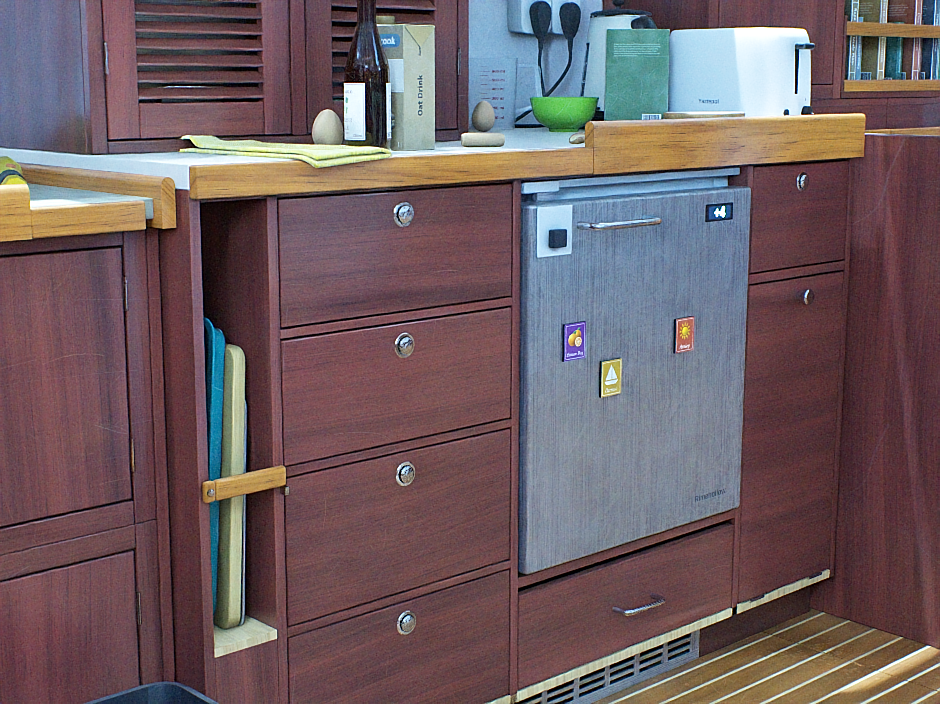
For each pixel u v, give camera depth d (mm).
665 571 2355
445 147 2037
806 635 2637
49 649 1685
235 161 1703
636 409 2228
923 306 2513
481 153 1934
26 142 1947
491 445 2046
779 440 2523
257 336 1783
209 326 1748
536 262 2037
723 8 2824
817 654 2551
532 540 2110
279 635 1836
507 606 2113
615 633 2290
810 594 2765
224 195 1671
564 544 2158
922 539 2571
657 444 2275
